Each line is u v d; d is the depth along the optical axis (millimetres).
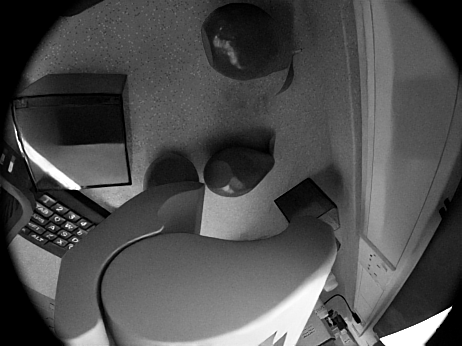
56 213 250
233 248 77
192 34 214
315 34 254
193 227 140
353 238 562
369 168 275
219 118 282
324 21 226
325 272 76
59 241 278
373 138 234
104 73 204
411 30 123
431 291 58
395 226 287
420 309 74
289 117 323
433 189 186
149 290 55
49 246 277
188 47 220
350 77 248
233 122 293
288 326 69
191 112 264
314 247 88
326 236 105
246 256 74
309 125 347
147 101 237
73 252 60
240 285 62
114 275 56
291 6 230
